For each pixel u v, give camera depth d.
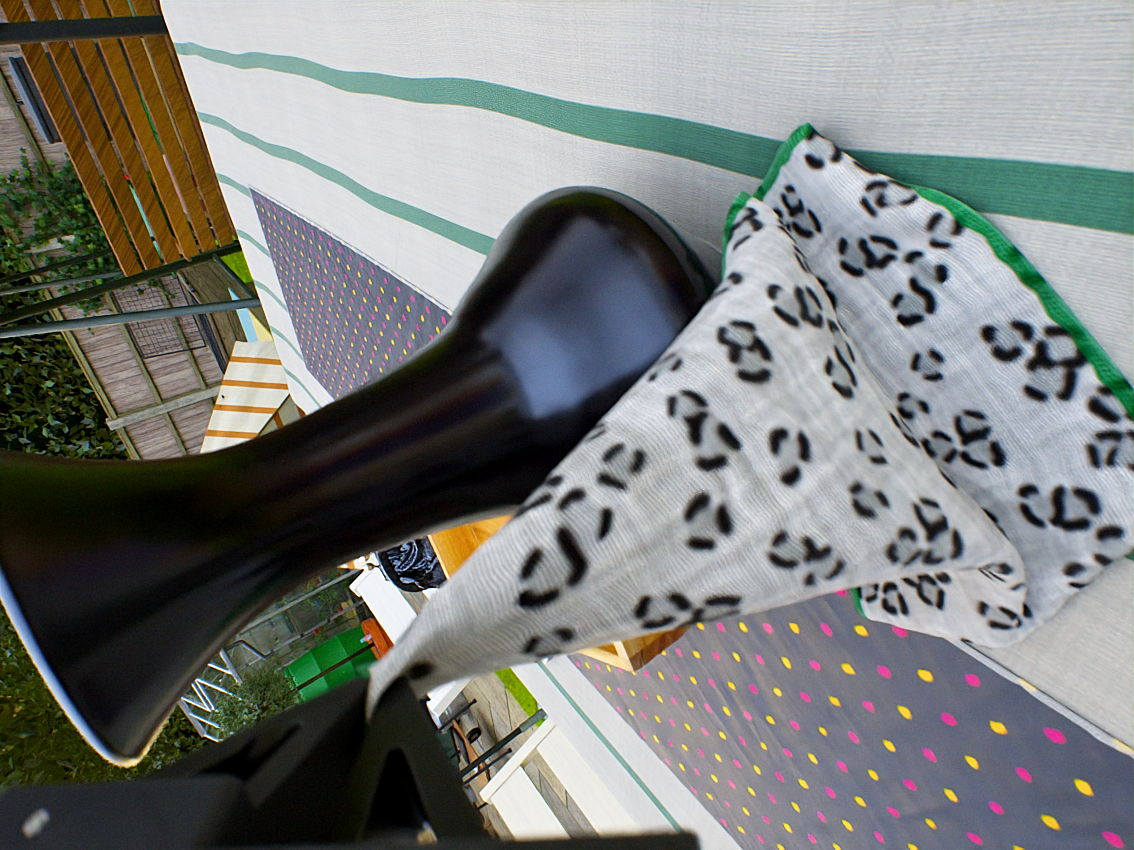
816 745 0.332
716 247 0.258
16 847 0.072
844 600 0.276
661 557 0.136
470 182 0.397
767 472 0.147
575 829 3.810
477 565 0.127
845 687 0.297
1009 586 0.186
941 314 0.196
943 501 0.166
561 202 0.224
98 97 2.210
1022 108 0.159
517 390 0.202
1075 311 0.169
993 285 0.181
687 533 0.138
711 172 0.245
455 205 0.424
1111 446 0.172
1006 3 0.152
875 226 0.193
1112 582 0.188
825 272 0.222
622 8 0.243
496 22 0.310
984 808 0.258
